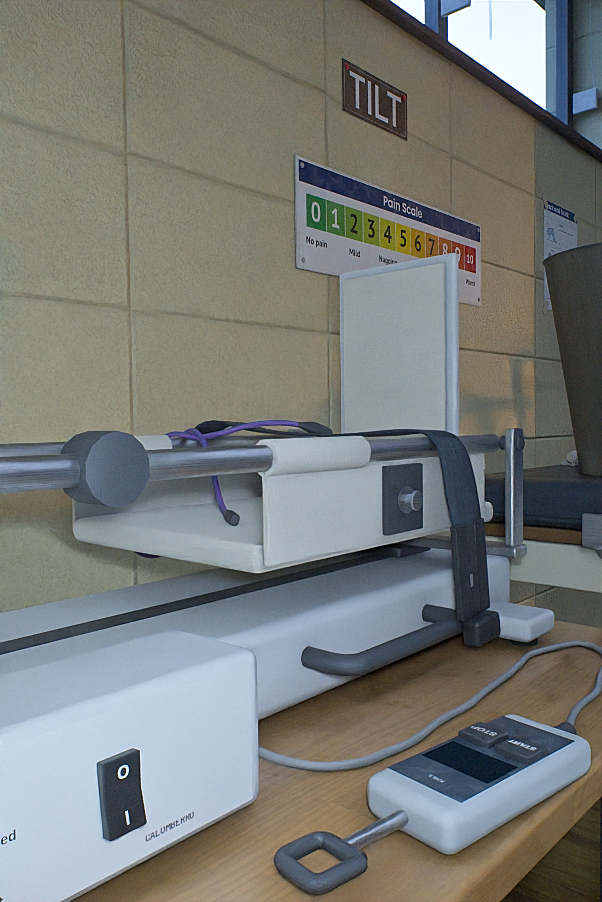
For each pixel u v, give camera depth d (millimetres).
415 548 777
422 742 503
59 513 911
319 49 1250
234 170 1113
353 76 1317
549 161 1928
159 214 1013
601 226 2204
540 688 600
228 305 1110
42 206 886
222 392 1104
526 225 1836
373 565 733
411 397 773
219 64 1087
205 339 1078
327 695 591
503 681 611
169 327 1029
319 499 522
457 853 373
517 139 1792
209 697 378
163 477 418
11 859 300
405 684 613
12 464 350
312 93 1239
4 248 852
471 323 1645
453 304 742
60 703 329
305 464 498
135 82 979
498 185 1725
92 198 935
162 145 1014
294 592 623
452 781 398
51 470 363
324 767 459
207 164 1074
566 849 1507
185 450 431
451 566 723
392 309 784
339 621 575
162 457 414
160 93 1009
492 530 986
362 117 1338
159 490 709
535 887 1386
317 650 538
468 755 428
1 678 362
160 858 372
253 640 508
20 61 861
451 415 748
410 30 1433
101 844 332
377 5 1345
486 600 645
